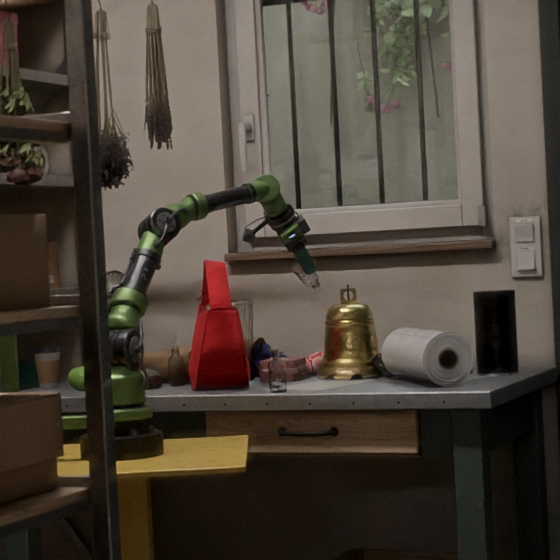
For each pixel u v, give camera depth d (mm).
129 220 4474
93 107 2094
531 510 3937
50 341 4589
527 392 3710
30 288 2066
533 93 4012
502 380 3669
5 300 2011
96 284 2085
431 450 3529
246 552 4371
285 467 4316
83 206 2088
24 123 1999
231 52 4398
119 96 4472
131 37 4450
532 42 4008
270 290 4314
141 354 3270
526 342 4043
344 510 4254
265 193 3592
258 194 3579
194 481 4425
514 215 4043
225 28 4402
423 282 4144
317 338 4266
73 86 2087
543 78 3987
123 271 4488
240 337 3734
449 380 3573
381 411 3555
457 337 3576
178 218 3422
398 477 4191
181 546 4449
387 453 3593
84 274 2091
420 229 4206
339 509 4259
